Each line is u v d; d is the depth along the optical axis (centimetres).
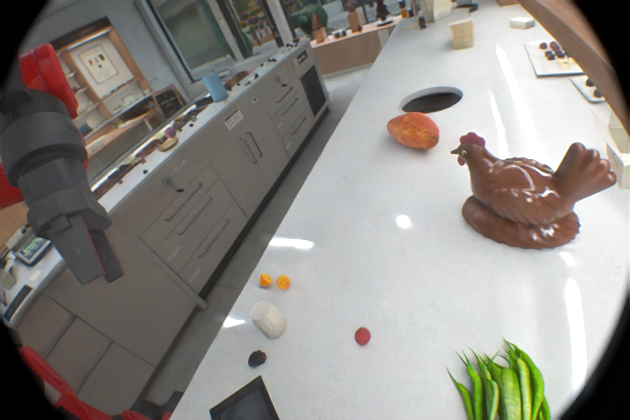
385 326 41.8
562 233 38.9
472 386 31.8
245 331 49.7
